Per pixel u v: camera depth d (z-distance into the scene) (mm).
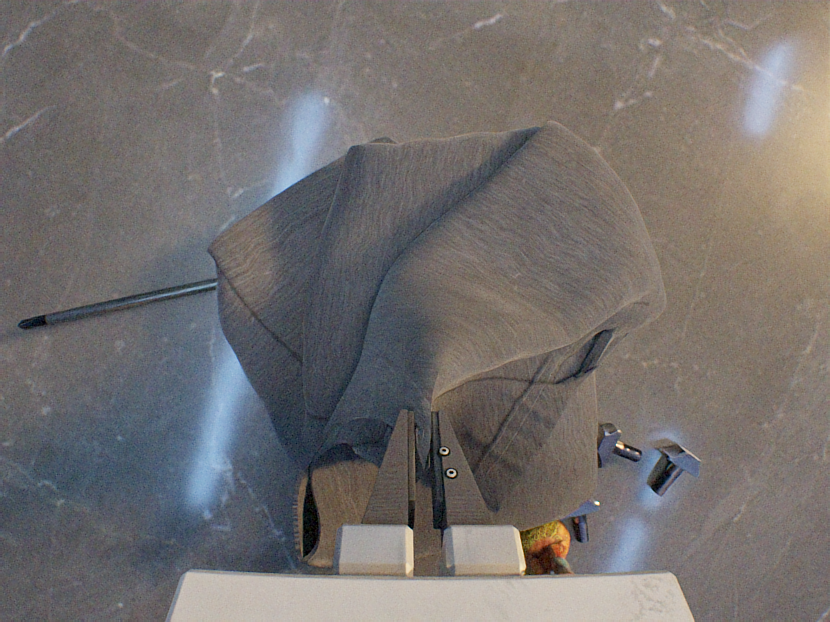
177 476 282
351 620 84
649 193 282
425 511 262
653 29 275
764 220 287
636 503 296
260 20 265
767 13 277
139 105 265
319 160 272
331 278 240
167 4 261
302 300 259
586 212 219
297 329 264
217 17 264
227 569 288
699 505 299
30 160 264
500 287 211
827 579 309
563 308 210
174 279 274
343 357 245
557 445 252
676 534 299
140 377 277
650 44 276
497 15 271
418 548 262
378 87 271
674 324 289
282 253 256
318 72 269
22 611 284
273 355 262
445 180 233
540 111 276
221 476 283
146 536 284
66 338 273
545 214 219
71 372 275
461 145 235
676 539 300
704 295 288
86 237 269
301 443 265
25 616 285
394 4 268
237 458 283
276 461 284
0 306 270
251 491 285
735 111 281
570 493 261
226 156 270
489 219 220
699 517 299
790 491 301
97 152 266
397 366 169
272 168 272
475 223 220
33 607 284
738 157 283
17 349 272
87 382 275
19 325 253
